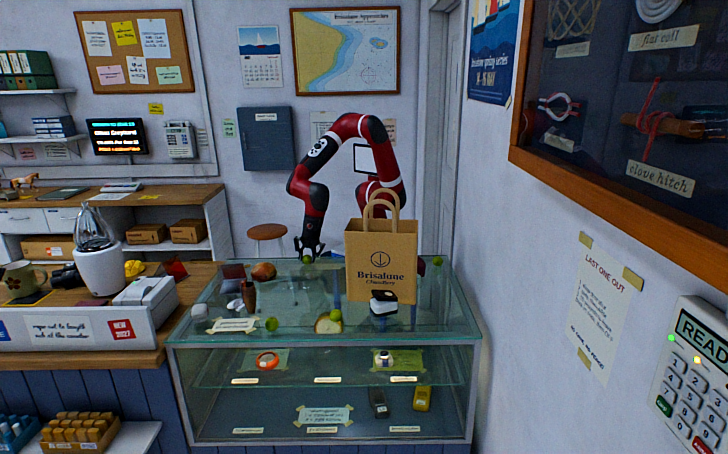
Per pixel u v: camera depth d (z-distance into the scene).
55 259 3.140
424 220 2.854
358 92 3.038
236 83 3.042
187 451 1.410
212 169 3.250
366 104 3.090
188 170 3.254
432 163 2.707
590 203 0.568
